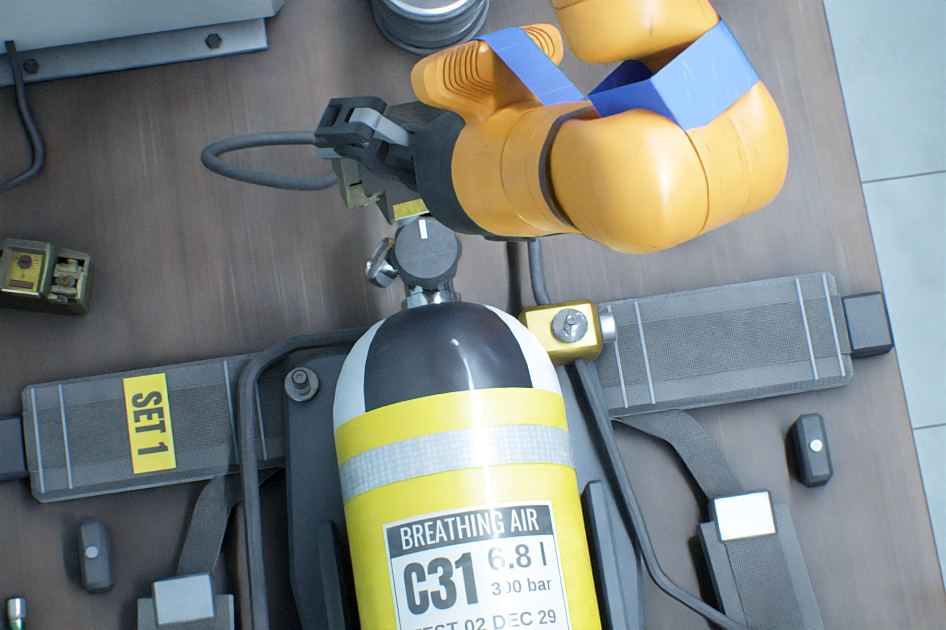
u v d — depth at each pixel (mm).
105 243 1629
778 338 1591
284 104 1659
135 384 1576
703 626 1563
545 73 1182
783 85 1668
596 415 1549
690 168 1037
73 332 1611
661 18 1036
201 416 1571
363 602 1422
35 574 1565
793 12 1684
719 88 1049
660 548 1576
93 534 1543
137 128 1652
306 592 1533
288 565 1570
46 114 1654
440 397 1403
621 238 1057
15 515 1576
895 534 1581
